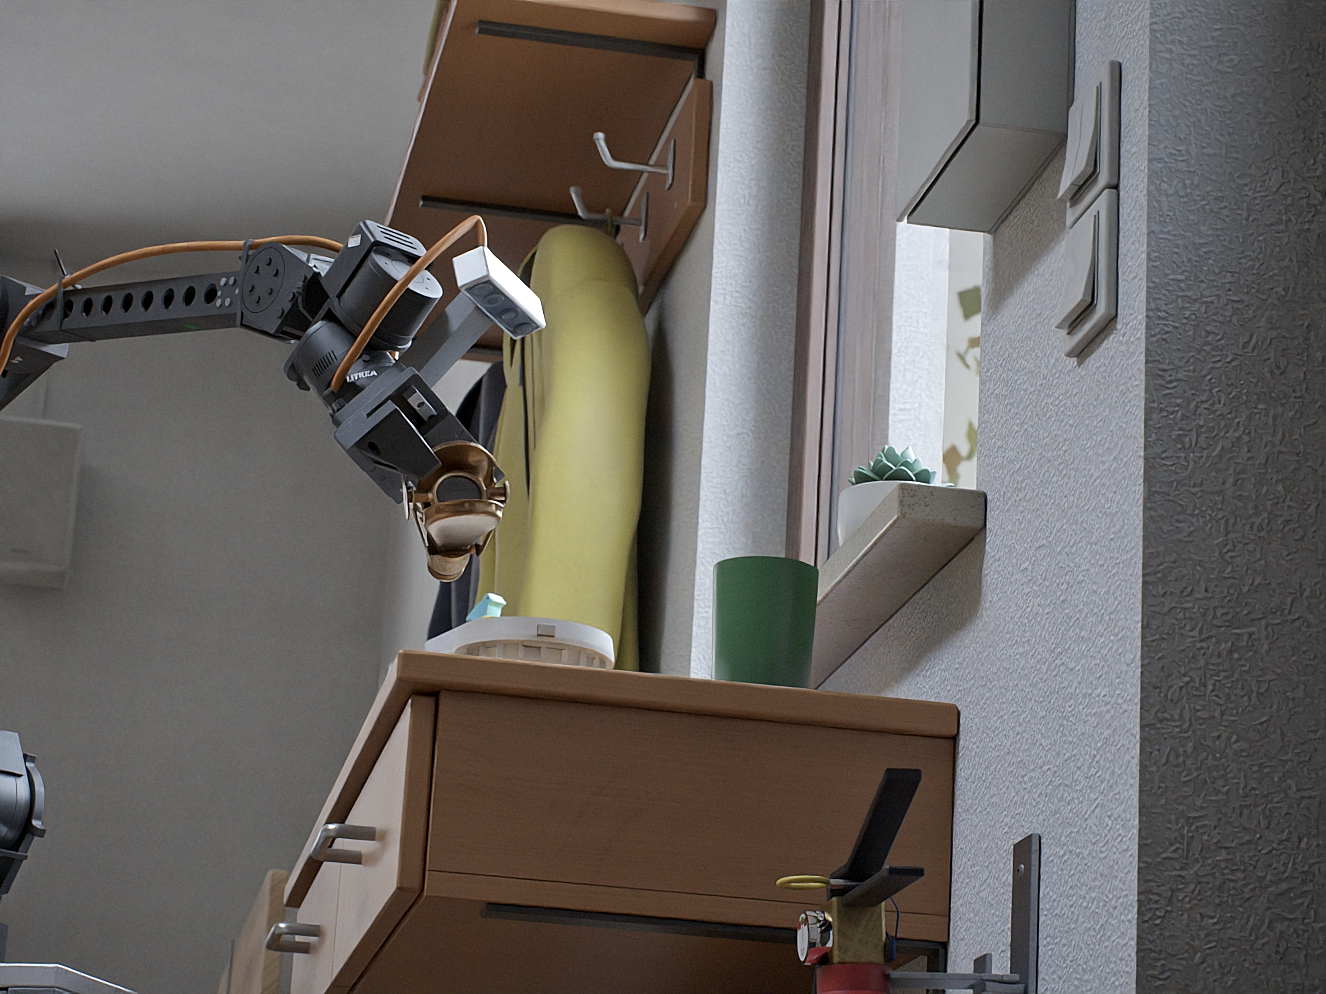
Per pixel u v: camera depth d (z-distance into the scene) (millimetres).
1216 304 1889
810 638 2235
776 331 3306
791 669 2214
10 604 6619
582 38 3476
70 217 6592
